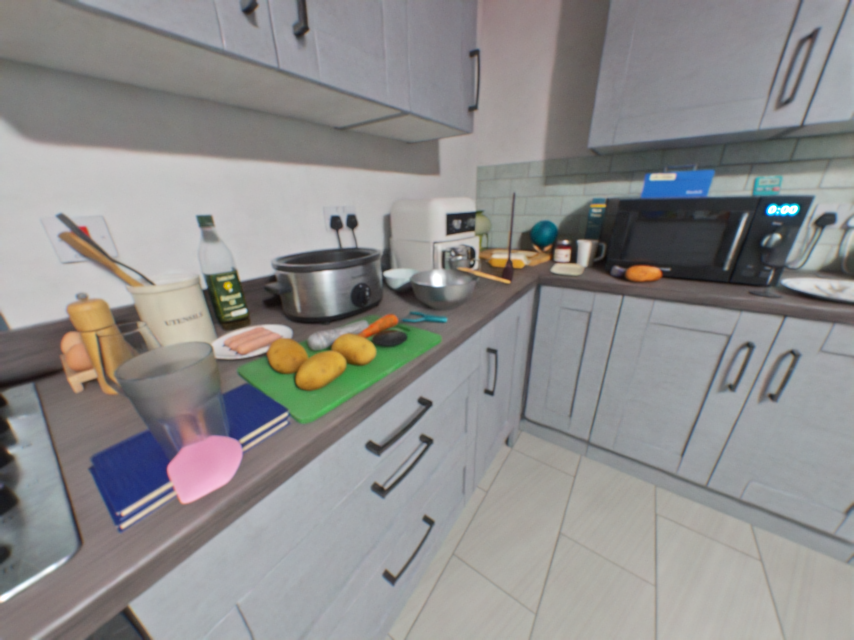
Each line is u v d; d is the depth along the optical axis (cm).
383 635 76.4
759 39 92.1
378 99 75.2
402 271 113.7
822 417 91.5
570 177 157.9
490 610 94.0
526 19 148.1
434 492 84.9
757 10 90.6
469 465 104.7
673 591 97.3
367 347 55.9
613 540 112.2
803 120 92.2
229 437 36.1
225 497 33.4
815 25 85.2
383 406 56.6
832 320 82.1
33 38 43.4
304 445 40.5
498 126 171.0
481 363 94.2
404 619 92.6
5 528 30.1
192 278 64.0
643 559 106.1
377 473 59.5
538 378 142.5
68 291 60.9
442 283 98.4
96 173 60.7
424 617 92.9
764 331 92.1
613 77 113.3
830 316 82.1
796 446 97.1
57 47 45.9
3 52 47.0
